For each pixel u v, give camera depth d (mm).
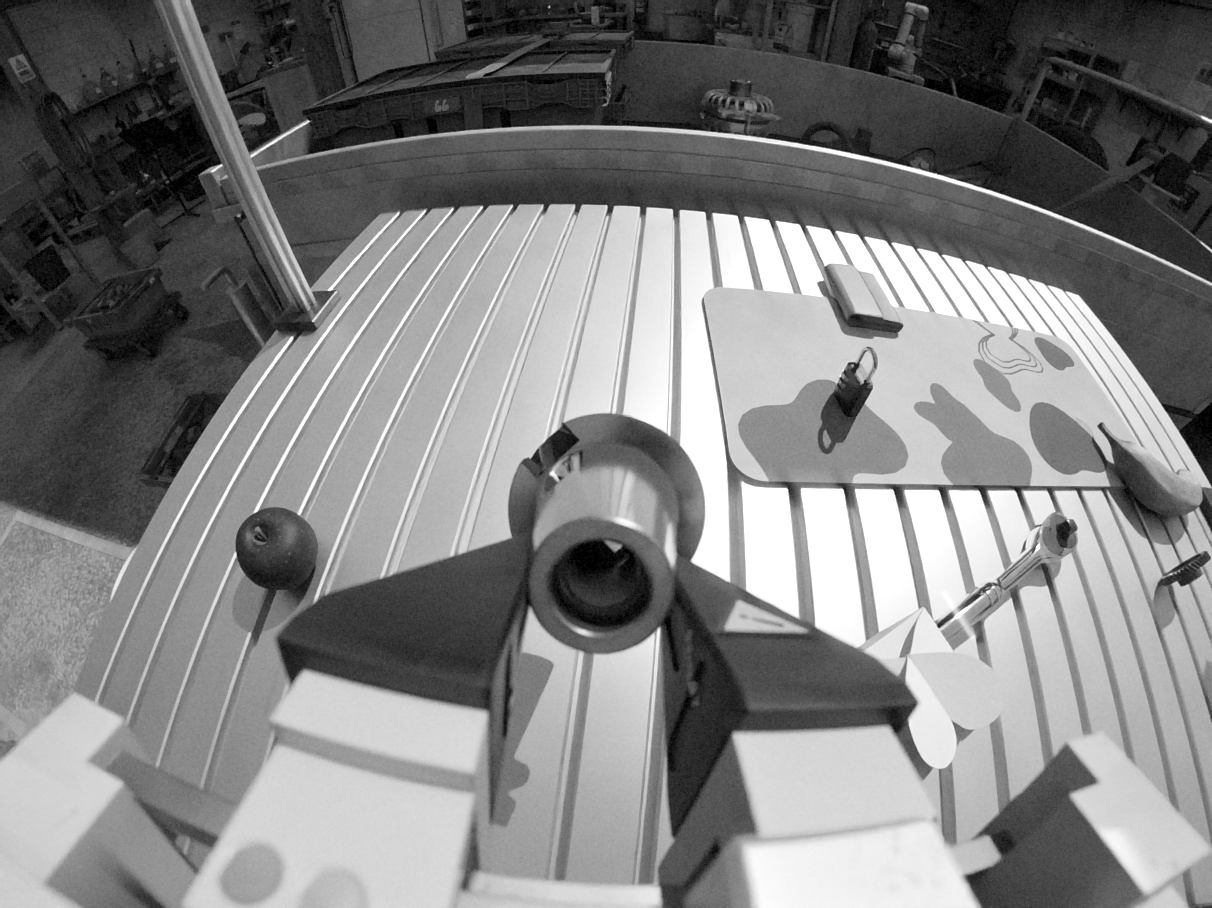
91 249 3060
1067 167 1104
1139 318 596
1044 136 1177
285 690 228
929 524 296
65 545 1136
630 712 231
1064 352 423
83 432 1485
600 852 187
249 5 3879
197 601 255
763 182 583
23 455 1405
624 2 4462
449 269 484
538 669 245
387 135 723
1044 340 434
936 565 276
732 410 352
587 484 96
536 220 557
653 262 485
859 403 335
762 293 447
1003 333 434
